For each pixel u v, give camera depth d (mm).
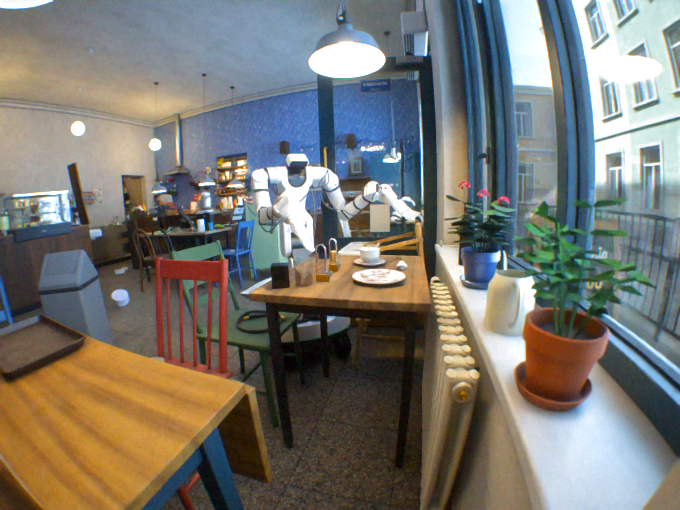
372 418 1302
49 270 1461
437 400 699
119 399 380
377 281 1006
